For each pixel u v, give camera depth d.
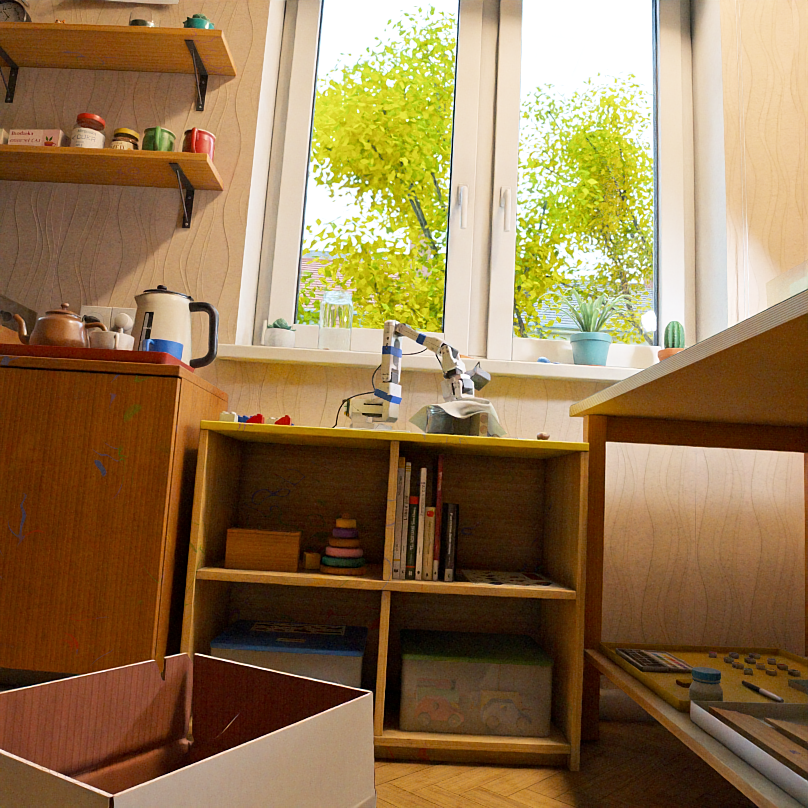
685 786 1.310
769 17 2.006
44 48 1.837
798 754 0.850
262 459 1.775
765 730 0.943
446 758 1.390
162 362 1.400
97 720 0.696
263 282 2.065
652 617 1.764
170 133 1.802
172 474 1.376
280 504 1.761
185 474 1.461
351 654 1.422
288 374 1.828
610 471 1.813
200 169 1.764
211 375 1.823
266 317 2.051
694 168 2.150
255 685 0.767
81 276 1.851
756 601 1.775
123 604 1.322
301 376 1.828
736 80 1.975
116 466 1.357
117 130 1.795
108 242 1.865
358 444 1.638
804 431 1.676
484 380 1.604
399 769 1.335
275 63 2.111
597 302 1.972
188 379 1.445
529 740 1.391
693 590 1.776
